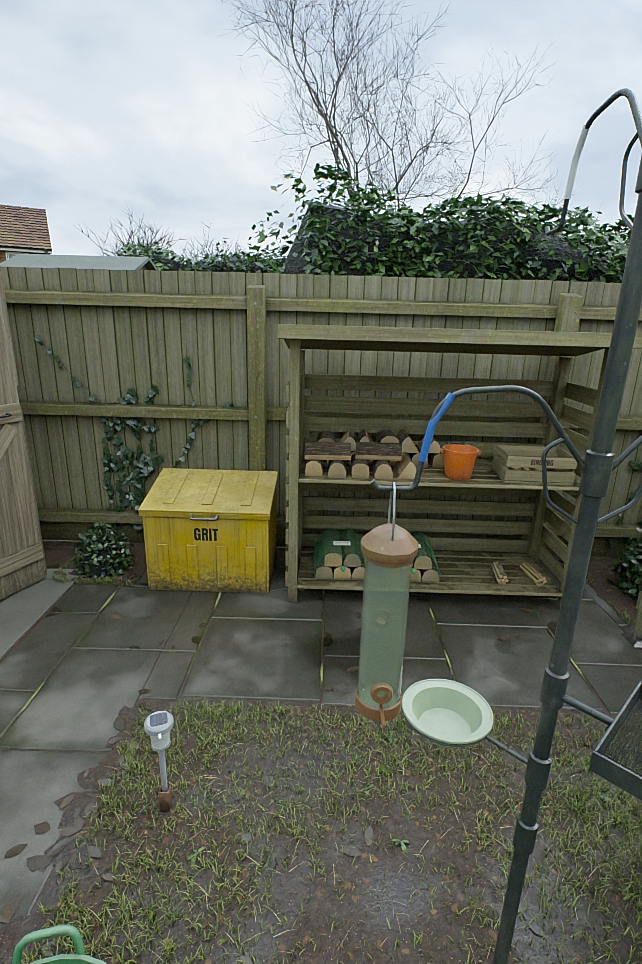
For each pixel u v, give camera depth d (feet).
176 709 6.850
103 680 7.414
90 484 11.489
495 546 11.137
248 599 9.655
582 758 6.233
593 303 10.166
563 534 9.857
